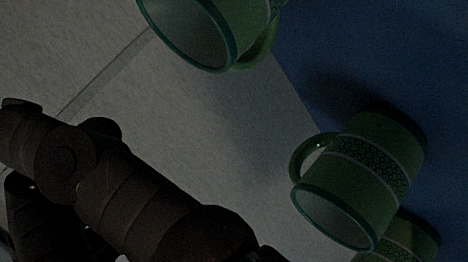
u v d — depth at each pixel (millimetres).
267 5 306
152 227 73
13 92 457
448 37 311
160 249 71
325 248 783
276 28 383
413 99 388
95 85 507
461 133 377
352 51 397
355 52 395
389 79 391
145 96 547
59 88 485
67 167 80
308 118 712
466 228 484
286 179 703
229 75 614
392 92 401
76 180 79
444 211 490
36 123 87
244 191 658
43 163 82
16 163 86
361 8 349
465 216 468
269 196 687
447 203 474
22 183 96
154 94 554
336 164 395
